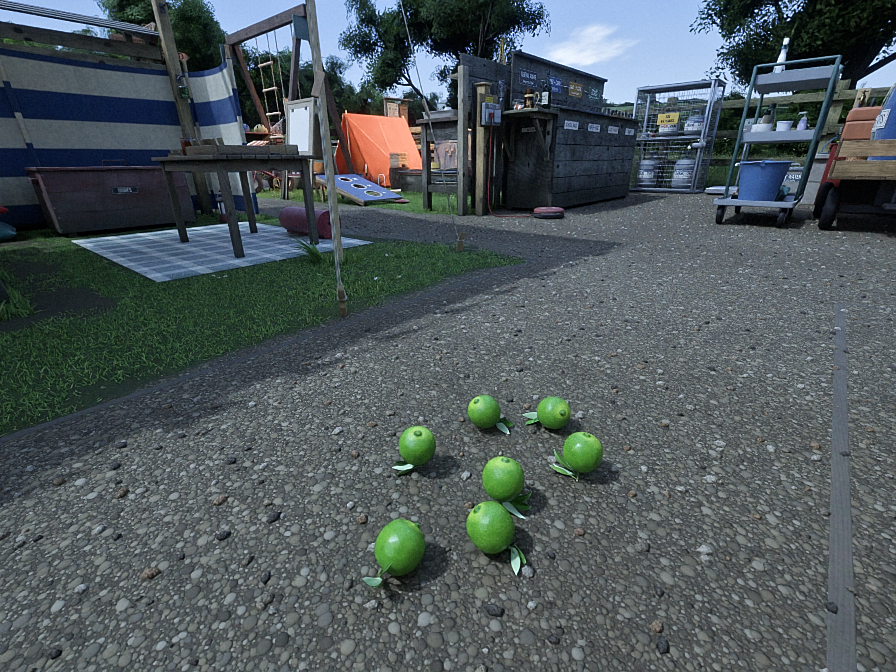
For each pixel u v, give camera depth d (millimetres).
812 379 872
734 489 586
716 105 5100
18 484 614
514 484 523
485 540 466
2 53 2686
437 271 1755
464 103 3223
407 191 5920
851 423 727
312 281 1632
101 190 2758
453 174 5322
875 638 404
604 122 3992
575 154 3712
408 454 590
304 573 474
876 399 798
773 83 2729
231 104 3192
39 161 2927
